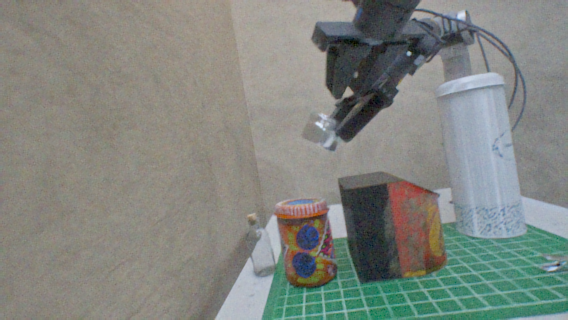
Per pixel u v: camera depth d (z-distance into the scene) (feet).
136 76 1.181
